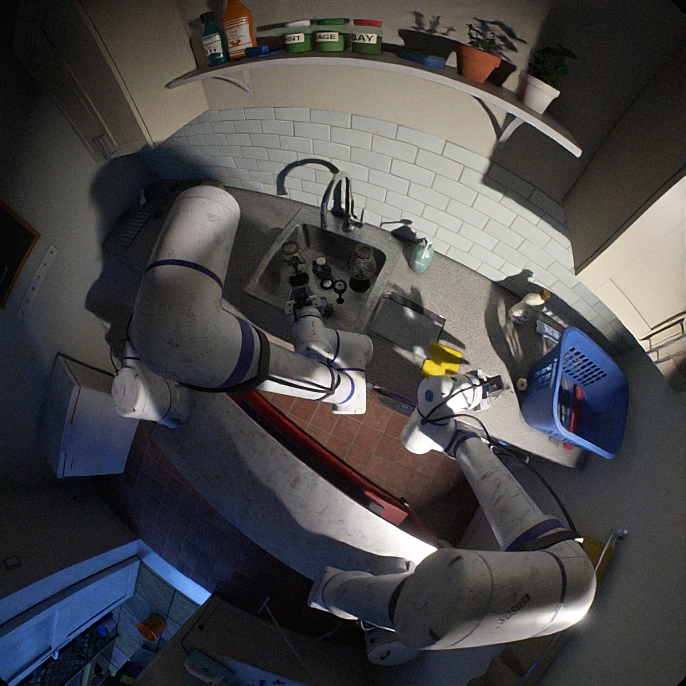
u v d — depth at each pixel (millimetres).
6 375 539
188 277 266
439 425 635
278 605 1274
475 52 189
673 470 241
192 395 884
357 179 881
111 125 426
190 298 265
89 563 651
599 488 595
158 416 715
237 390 373
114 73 203
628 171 177
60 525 674
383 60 272
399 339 941
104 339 1508
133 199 1234
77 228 873
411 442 680
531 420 789
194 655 417
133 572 1124
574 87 173
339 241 1120
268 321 966
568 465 782
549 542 177
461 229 871
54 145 385
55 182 525
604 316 720
